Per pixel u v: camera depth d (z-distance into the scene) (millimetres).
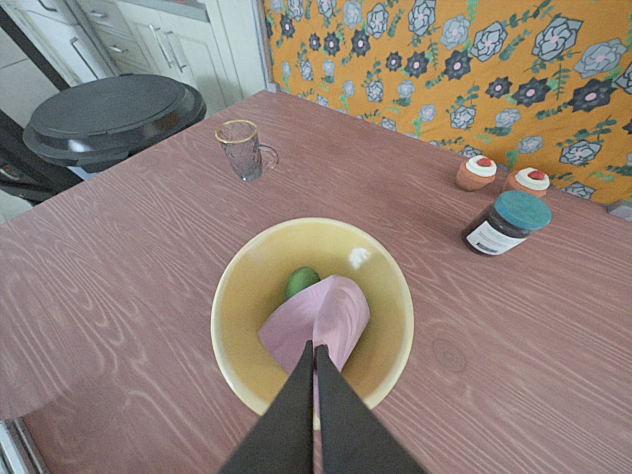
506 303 348
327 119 667
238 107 698
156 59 1170
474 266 385
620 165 425
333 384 68
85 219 425
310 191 484
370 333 265
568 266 389
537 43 380
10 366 284
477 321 331
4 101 845
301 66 666
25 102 899
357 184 501
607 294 360
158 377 281
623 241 424
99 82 794
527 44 387
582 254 405
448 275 374
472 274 376
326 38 570
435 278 370
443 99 516
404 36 477
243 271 284
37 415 257
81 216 429
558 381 288
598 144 422
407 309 249
